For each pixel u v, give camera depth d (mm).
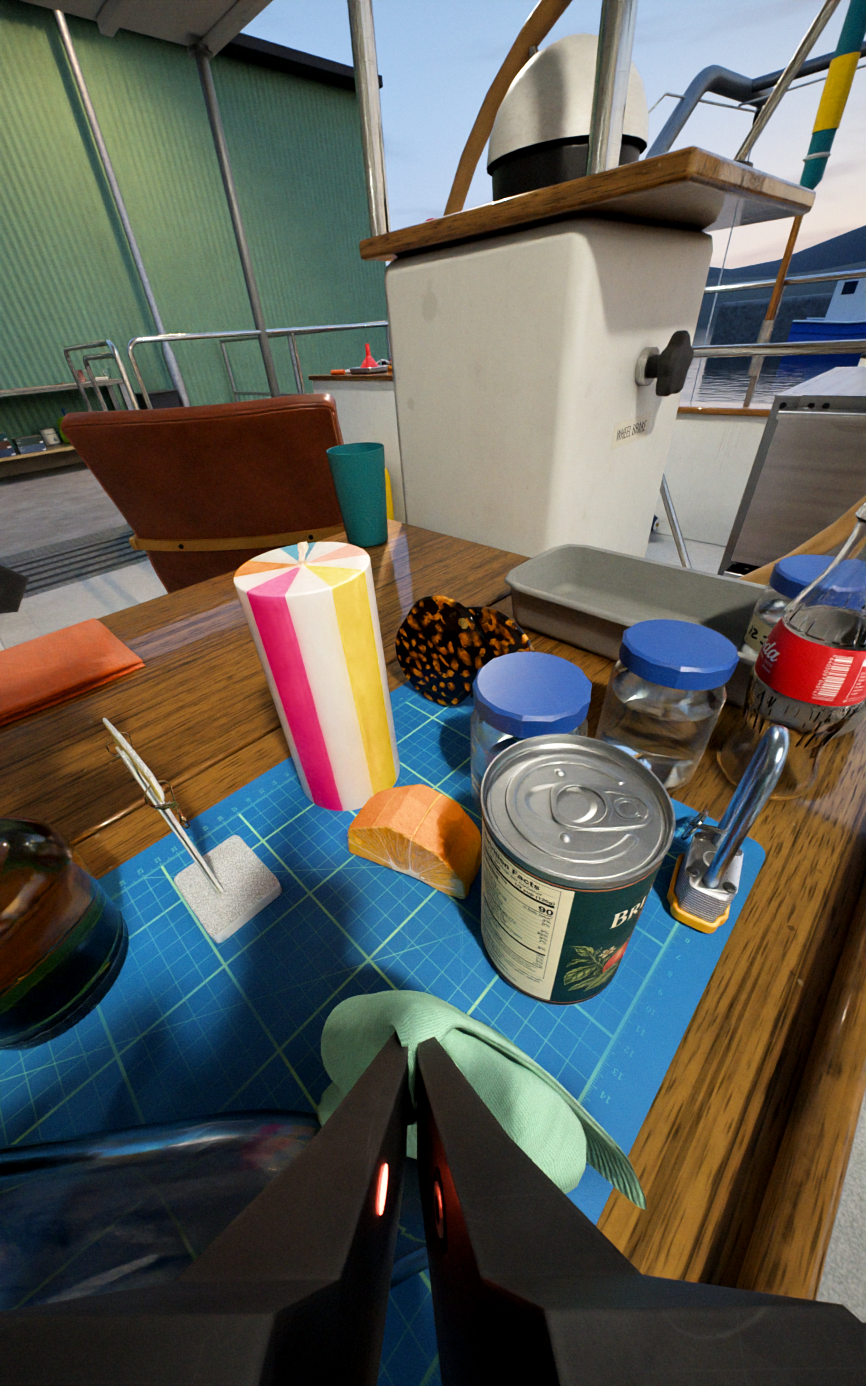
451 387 605
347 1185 58
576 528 624
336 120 6210
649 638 269
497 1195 57
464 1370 53
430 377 620
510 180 536
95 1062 201
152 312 5414
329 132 6205
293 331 2840
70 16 4429
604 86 376
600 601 500
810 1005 203
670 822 161
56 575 2742
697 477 2382
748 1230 155
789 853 260
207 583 613
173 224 5501
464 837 247
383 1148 67
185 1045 204
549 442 546
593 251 445
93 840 297
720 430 2226
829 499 828
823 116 1597
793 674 241
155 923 249
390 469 2852
